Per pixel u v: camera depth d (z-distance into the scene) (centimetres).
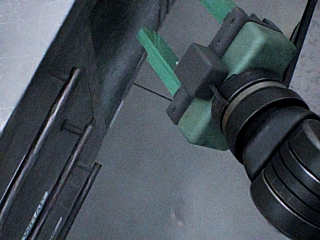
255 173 57.6
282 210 53.3
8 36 80.8
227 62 61.4
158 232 165.4
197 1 181.4
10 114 78.3
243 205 167.7
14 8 81.7
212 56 61.5
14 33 80.9
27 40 80.7
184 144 171.2
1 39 80.7
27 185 107.5
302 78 148.8
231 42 61.8
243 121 57.3
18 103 78.8
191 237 165.3
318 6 153.3
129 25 130.9
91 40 108.3
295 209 53.0
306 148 52.6
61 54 94.8
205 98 61.7
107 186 168.0
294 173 52.9
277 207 53.5
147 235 165.2
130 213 166.5
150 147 170.8
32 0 82.1
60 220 144.9
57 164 120.8
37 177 111.3
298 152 53.0
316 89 148.2
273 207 53.7
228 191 168.5
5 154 90.2
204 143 63.9
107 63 128.3
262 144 57.1
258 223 166.6
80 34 101.2
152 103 173.8
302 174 52.5
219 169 169.8
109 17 114.1
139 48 151.5
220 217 166.8
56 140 112.8
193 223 166.2
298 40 151.2
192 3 181.2
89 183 133.9
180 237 165.3
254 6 181.4
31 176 107.5
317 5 153.4
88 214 166.1
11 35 80.8
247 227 166.3
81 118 123.1
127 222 165.9
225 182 169.0
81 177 146.8
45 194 121.6
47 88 95.5
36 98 92.6
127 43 137.7
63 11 81.8
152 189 168.1
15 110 78.6
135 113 173.0
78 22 97.5
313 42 151.0
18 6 81.8
